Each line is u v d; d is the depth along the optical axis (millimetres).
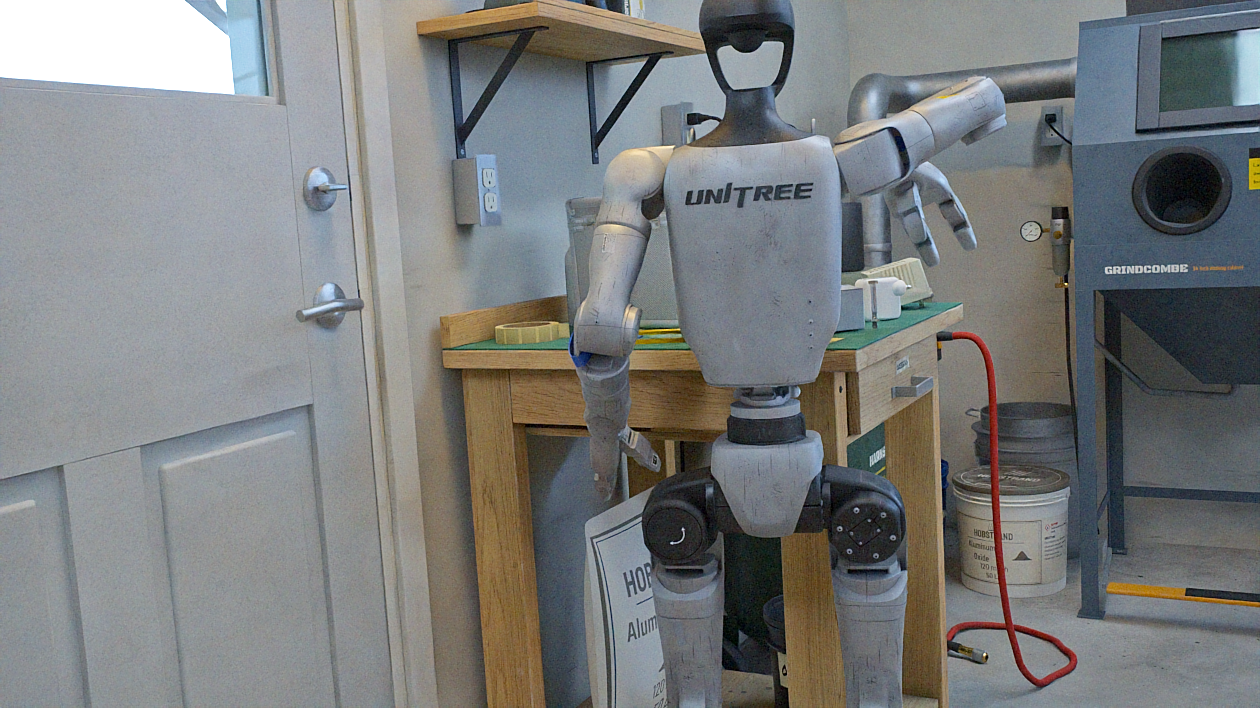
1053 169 3473
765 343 1399
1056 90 3154
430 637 1824
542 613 2133
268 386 1548
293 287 1589
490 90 1874
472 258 1947
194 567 1445
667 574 1532
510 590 1882
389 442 1747
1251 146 2616
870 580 1465
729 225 1382
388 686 1758
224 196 1483
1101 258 2790
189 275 1435
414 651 1790
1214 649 2664
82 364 1305
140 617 1372
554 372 1792
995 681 2565
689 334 1420
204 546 1459
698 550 1477
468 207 1891
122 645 1350
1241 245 2650
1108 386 3380
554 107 2173
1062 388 3539
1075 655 2641
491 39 1913
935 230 3656
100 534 1325
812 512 1427
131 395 1361
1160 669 2574
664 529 1478
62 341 1283
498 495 1869
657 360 1672
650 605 1928
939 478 2087
